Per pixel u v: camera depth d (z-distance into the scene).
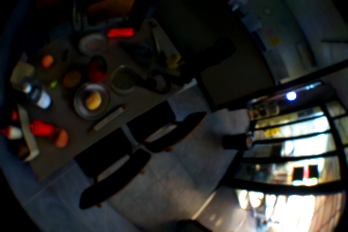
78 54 0.442
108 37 0.551
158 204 1.175
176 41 1.791
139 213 1.028
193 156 1.592
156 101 0.645
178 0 1.272
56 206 0.237
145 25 0.717
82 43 0.446
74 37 0.425
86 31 0.473
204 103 1.928
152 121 0.904
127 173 0.481
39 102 0.242
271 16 1.978
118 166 1.069
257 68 1.115
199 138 1.715
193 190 1.472
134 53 0.601
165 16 1.619
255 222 2.518
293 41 1.876
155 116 0.927
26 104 0.246
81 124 0.418
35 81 0.262
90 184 0.831
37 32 0.470
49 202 0.209
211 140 1.844
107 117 0.485
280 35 2.137
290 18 1.498
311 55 1.548
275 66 0.972
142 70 0.636
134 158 0.580
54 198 0.263
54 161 0.306
